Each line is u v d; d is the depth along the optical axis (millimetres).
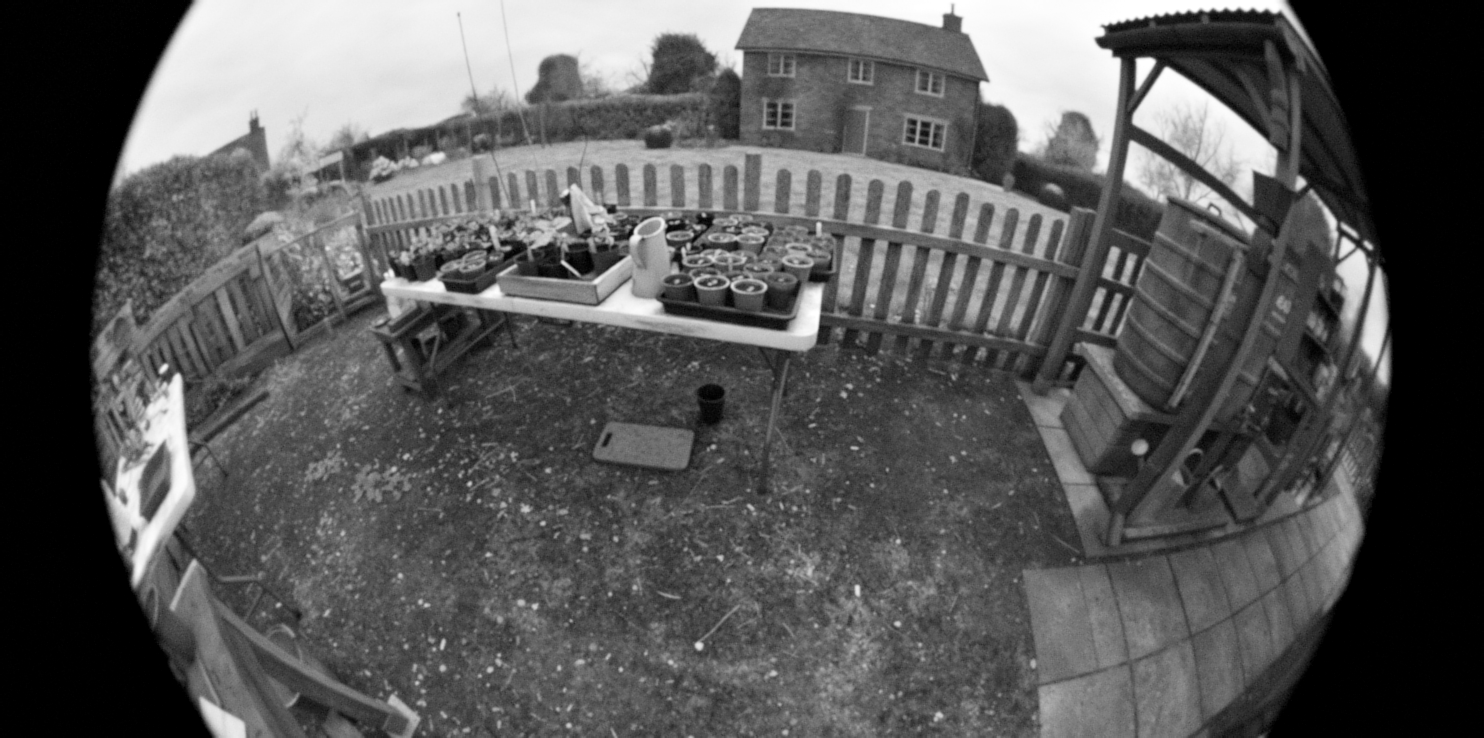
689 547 1224
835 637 958
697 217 1540
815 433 1701
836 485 1460
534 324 2439
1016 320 2724
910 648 900
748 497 1411
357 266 3086
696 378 2013
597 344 2250
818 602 1061
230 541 596
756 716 758
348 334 2289
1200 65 558
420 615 829
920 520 1303
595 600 1029
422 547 1049
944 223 5210
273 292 1728
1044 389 1894
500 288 1091
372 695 518
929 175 11479
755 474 1503
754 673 869
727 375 2040
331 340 2205
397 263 1240
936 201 1692
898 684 807
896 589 1078
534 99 34246
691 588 1097
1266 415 1469
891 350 2281
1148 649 607
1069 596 925
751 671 874
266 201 5106
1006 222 1650
